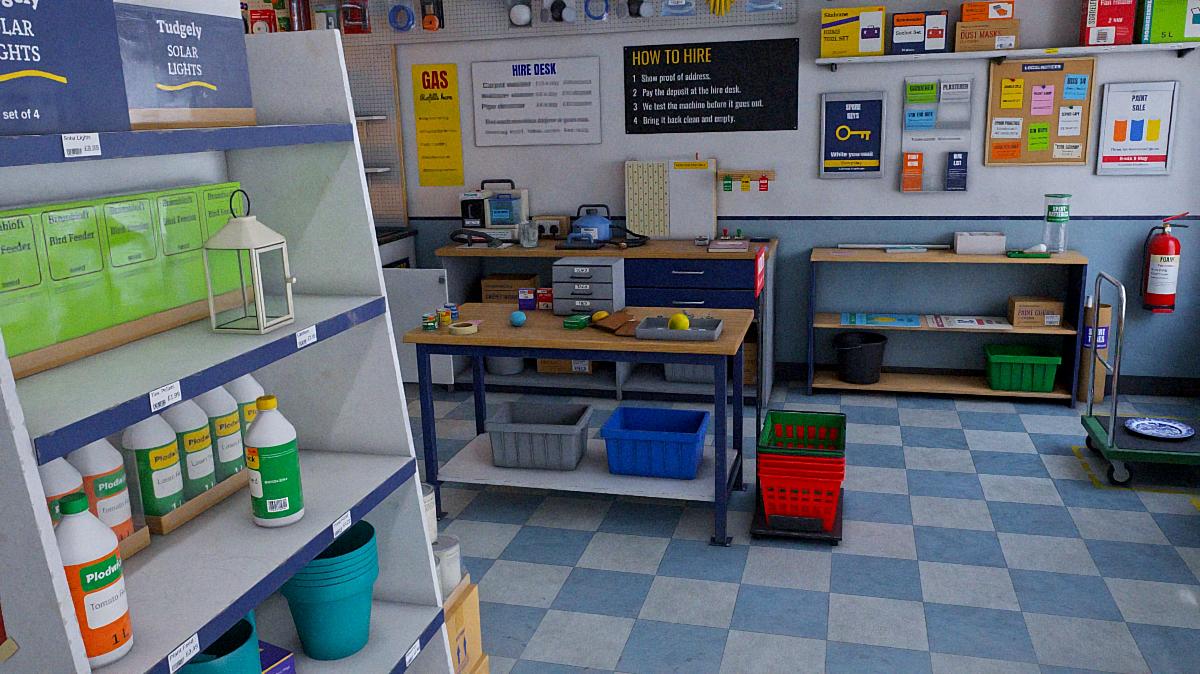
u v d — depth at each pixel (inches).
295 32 73.18
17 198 58.20
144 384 52.43
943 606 120.65
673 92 214.03
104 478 60.46
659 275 200.83
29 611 45.39
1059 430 182.99
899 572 129.73
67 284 57.65
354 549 78.18
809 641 113.74
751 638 114.77
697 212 214.05
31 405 49.12
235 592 57.20
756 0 198.90
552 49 219.17
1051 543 136.76
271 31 230.53
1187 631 113.33
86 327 59.19
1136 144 191.91
